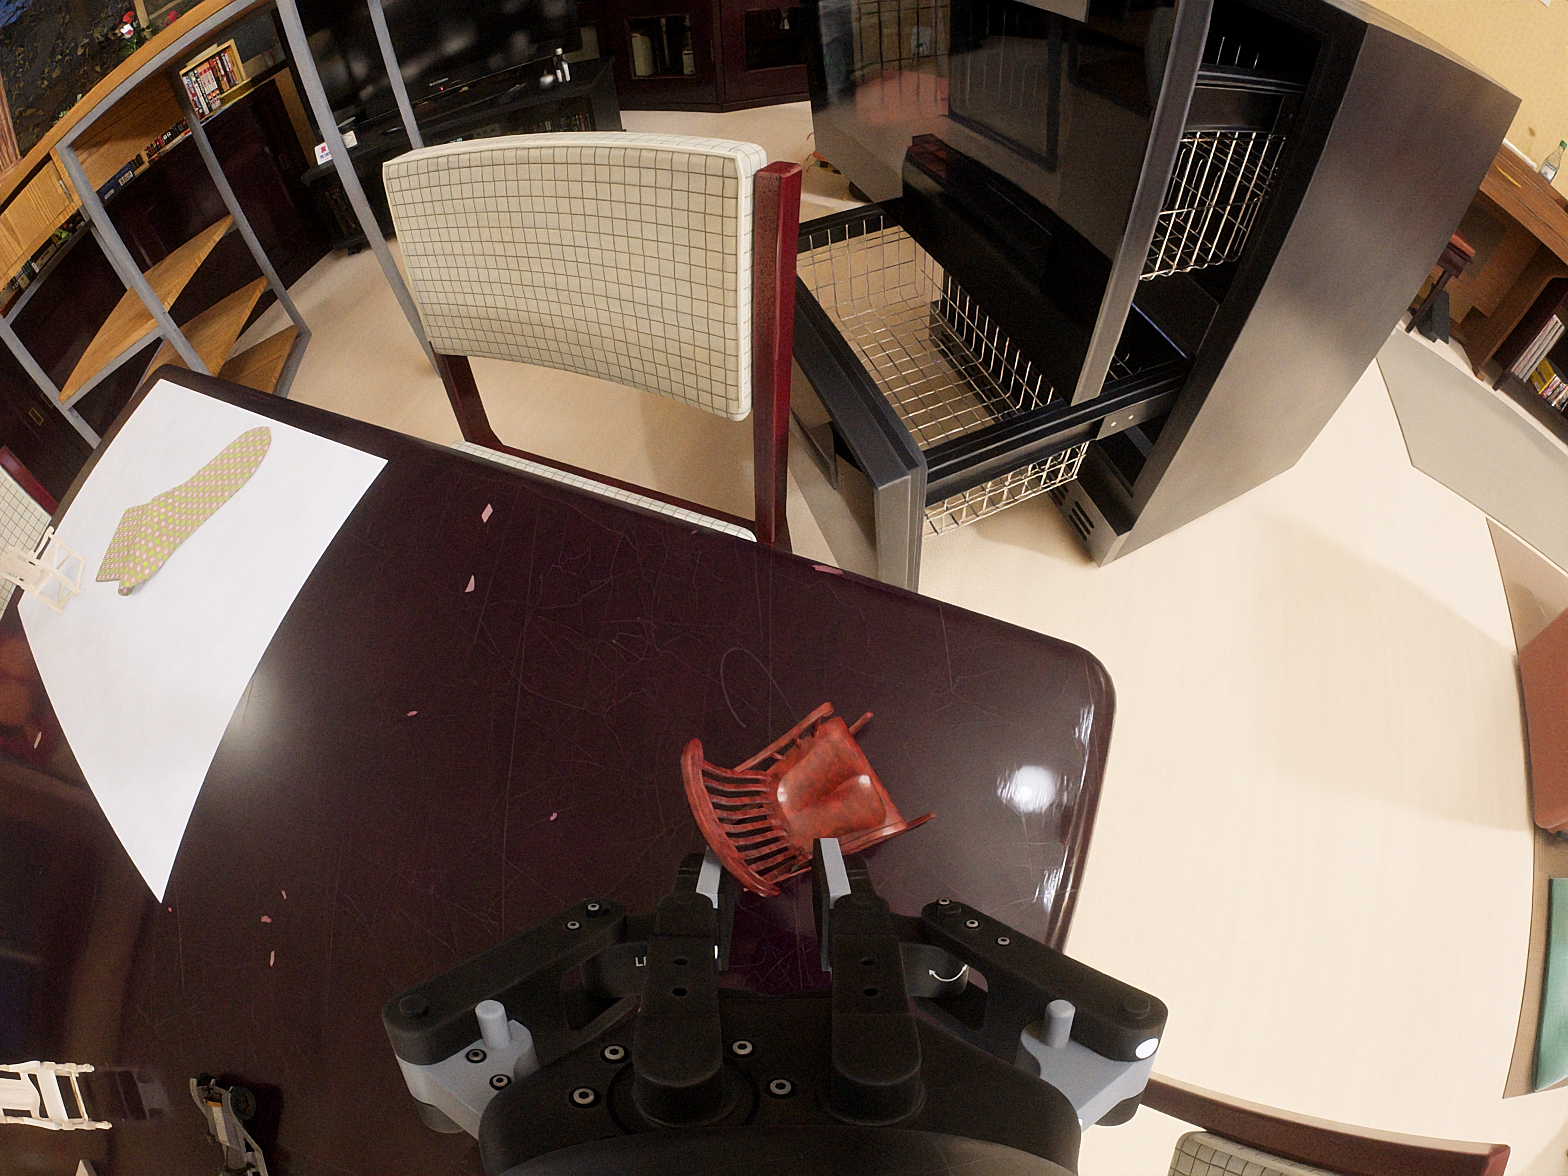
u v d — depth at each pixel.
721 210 0.370
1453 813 0.761
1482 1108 0.454
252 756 0.211
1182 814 0.783
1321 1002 0.628
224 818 0.193
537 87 1.285
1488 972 0.598
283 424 0.319
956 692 0.254
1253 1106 0.245
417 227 0.437
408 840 0.206
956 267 0.580
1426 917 0.673
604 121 1.460
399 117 1.261
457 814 0.215
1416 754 0.821
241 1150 0.103
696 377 0.493
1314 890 0.717
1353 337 0.644
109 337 0.622
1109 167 0.323
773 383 0.492
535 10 1.137
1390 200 0.401
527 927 0.196
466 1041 0.070
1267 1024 0.621
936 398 1.143
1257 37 0.555
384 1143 0.137
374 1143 0.136
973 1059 0.075
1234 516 1.052
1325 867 0.734
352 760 0.219
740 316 0.434
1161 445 0.726
